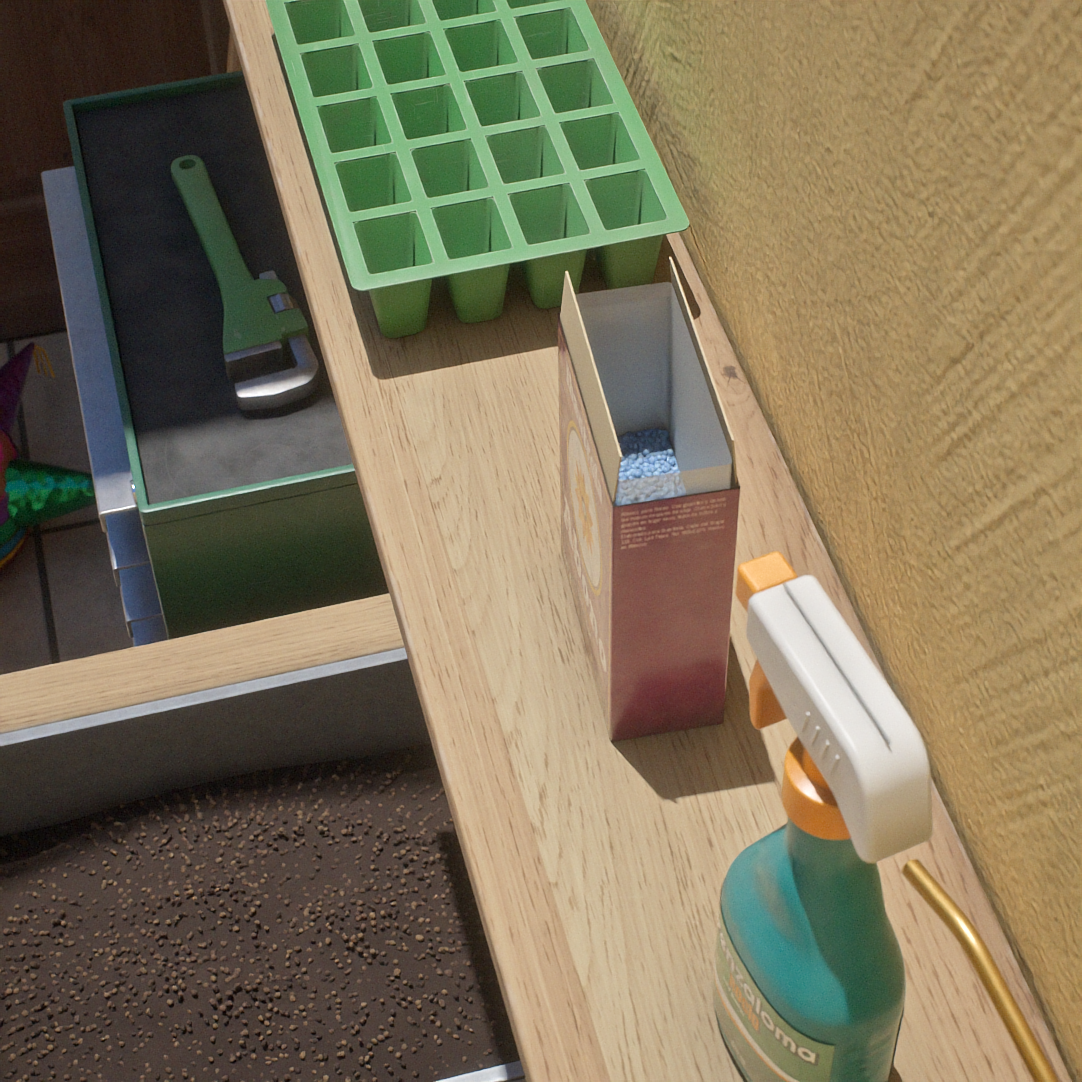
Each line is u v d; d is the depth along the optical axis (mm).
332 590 1887
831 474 980
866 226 866
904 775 655
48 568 3030
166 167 2065
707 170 1082
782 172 961
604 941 865
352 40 1180
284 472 1800
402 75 1198
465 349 1091
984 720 847
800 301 973
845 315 915
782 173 961
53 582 3013
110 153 2081
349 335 1099
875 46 815
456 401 1067
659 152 1169
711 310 1107
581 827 901
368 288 1048
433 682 952
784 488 1025
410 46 1188
